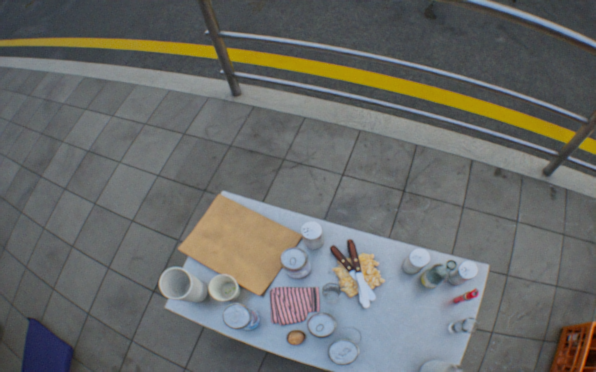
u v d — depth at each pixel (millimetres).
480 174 1717
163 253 1631
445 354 796
